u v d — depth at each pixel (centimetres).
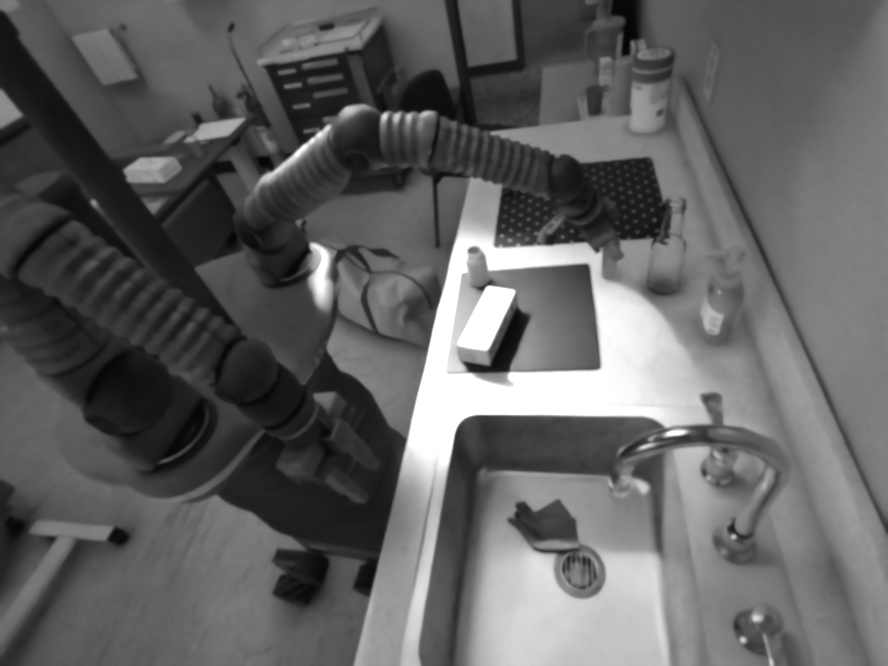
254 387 51.4
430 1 292.9
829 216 62.7
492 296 96.1
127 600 165.8
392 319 214.1
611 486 53.5
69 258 42.6
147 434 67.1
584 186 77.4
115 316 45.2
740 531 57.2
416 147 67.1
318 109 292.9
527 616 75.4
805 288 69.6
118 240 80.2
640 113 135.1
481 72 446.8
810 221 67.7
